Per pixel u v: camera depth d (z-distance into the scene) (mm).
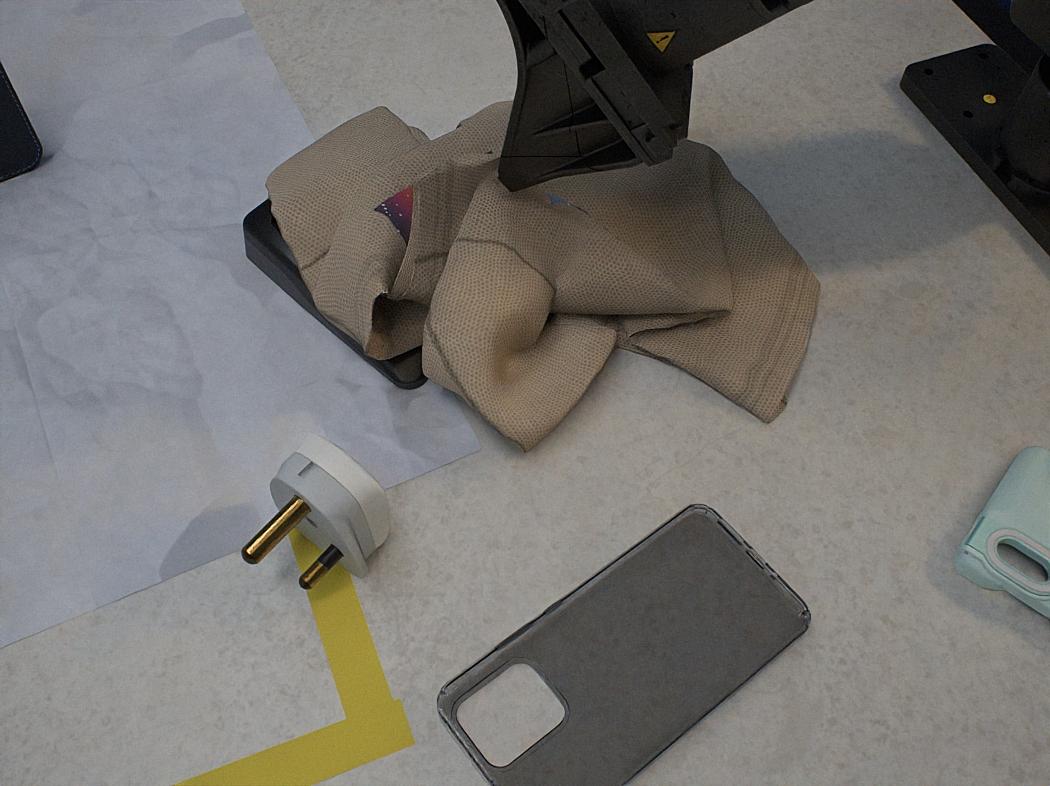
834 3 680
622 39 389
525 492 478
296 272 515
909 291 548
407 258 474
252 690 426
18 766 407
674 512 474
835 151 605
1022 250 565
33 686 425
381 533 444
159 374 509
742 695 429
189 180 581
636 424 500
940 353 526
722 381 503
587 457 489
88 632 438
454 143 510
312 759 411
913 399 511
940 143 610
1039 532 456
